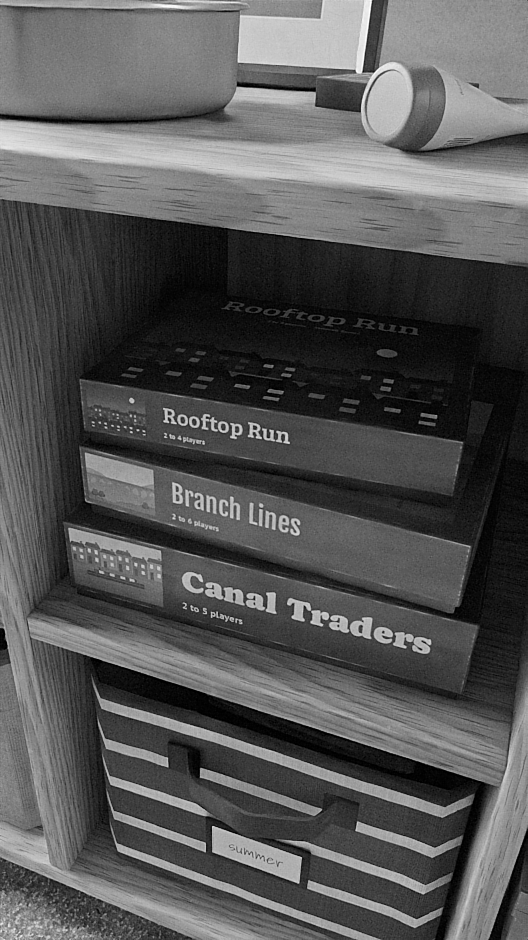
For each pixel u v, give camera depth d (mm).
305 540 491
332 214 332
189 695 909
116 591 568
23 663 597
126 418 509
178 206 355
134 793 683
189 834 685
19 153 371
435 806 556
